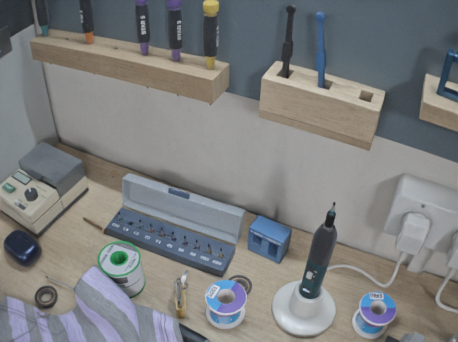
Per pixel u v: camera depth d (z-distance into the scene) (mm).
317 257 456
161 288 569
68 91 705
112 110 684
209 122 610
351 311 544
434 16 371
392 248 598
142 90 629
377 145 512
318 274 472
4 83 622
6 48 599
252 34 478
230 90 539
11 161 690
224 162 644
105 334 485
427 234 472
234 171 646
